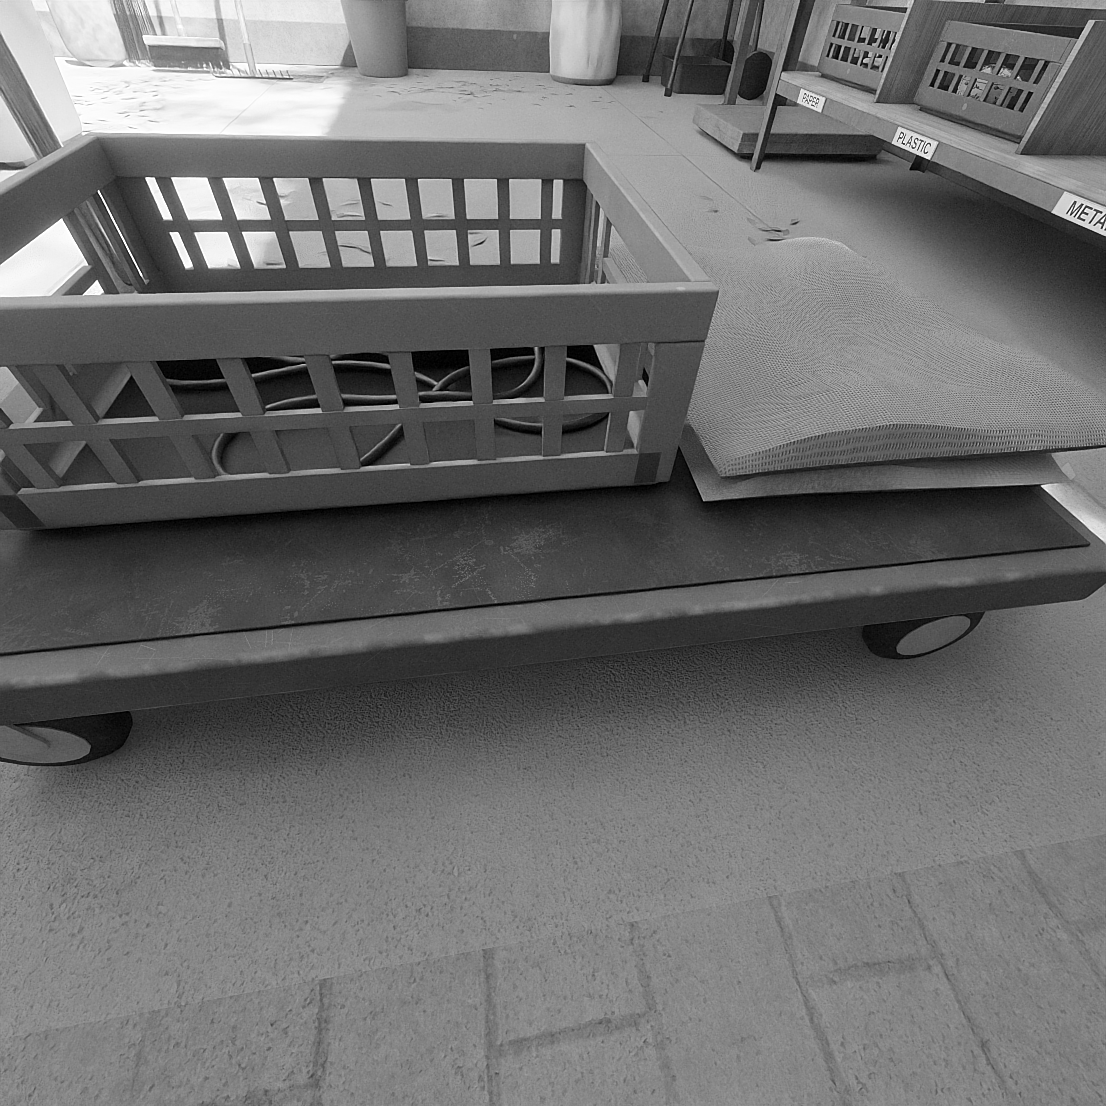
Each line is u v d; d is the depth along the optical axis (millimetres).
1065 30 1125
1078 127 911
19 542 347
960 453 372
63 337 259
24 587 324
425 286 582
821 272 532
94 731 380
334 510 378
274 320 268
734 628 359
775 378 403
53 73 1476
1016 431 372
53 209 391
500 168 507
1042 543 385
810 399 374
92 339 261
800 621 366
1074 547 388
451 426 429
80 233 424
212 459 379
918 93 1169
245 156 472
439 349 292
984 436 370
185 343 269
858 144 1776
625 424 351
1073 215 829
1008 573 369
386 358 492
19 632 303
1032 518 403
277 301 262
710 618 344
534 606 333
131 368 276
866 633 485
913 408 365
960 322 490
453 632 319
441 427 428
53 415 382
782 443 352
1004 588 375
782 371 407
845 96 1281
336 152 480
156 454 392
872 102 1231
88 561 339
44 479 316
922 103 1161
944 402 379
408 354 293
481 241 1183
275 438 321
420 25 2660
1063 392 398
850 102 1267
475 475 361
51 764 403
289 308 265
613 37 2541
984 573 368
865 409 361
